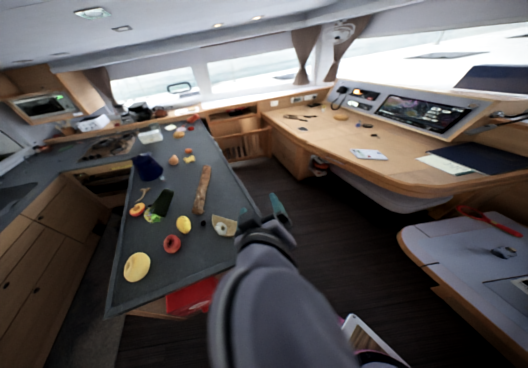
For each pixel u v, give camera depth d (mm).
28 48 763
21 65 1214
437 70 1751
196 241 621
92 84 1875
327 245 1102
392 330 762
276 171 1790
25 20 449
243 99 1948
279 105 1853
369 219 1175
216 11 735
